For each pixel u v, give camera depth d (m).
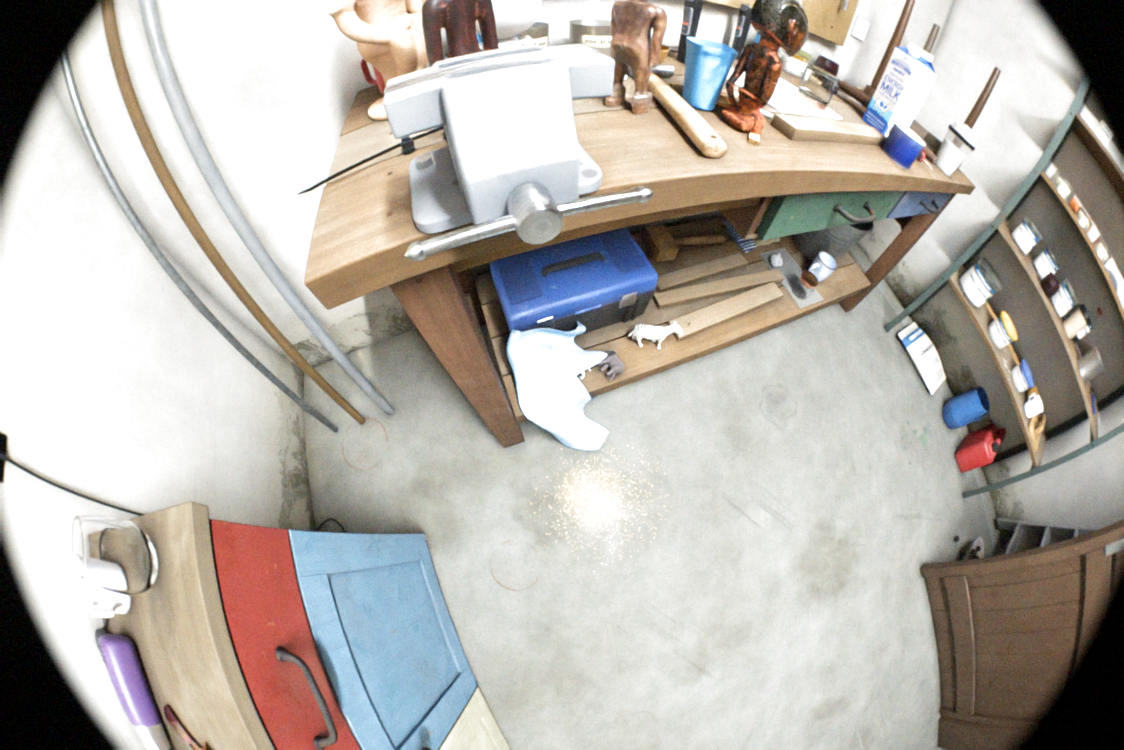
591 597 0.841
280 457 0.845
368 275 0.268
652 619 0.806
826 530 0.889
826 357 1.184
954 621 0.509
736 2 0.460
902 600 0.718
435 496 0.963
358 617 0.417
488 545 0.905
